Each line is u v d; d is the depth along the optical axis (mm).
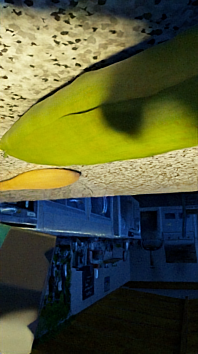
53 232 2265
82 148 115
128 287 9210
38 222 2116
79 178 325
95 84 101
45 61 116
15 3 88
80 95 106
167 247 8646
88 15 93
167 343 5102
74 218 2789
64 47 108
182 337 4928
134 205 6934
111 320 5525
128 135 98
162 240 9240
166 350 4464
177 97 80
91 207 3298
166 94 81
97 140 107
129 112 90
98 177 322
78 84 109
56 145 123
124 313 6257
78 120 107
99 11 92
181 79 79
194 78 76
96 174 308
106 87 97
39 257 56
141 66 89
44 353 4081
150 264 9184
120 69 95
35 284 51
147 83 86
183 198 5555
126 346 4618
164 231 8595
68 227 2634
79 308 5052
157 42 106
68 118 111
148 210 8868
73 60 116
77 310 4960
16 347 56
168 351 4455
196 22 97
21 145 144
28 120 131
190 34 78
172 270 8985
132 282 9000
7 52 110
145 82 87
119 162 264
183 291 8788
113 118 96
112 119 96
